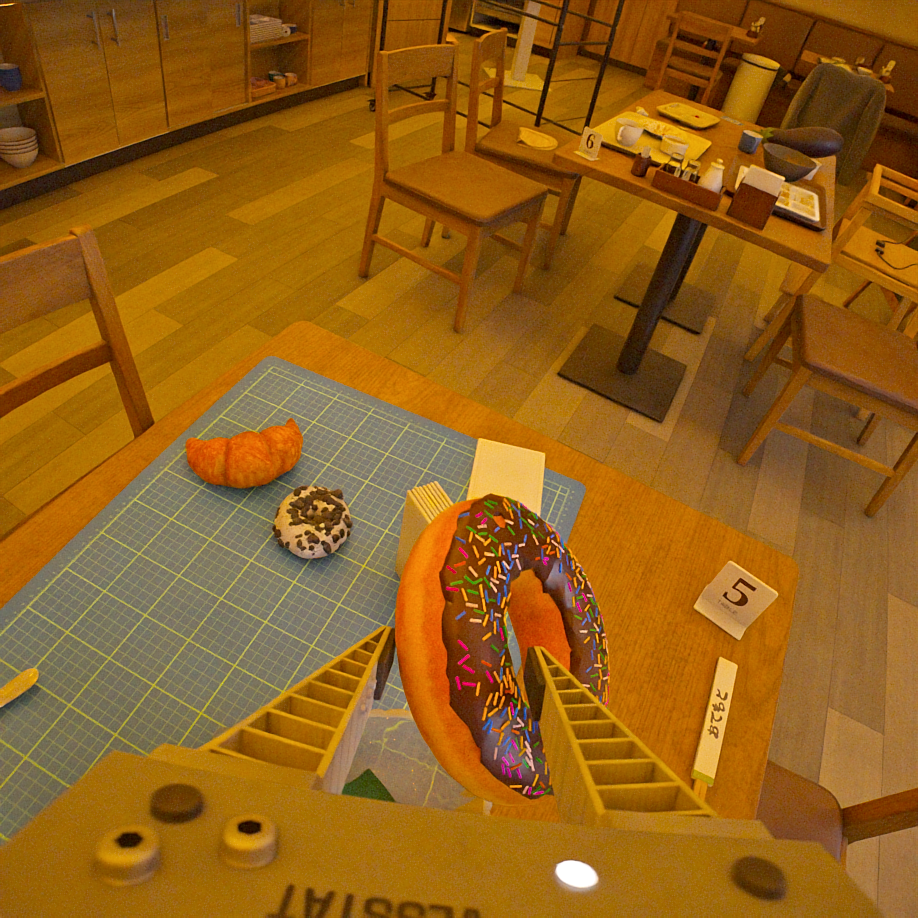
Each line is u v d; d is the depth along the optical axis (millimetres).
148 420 1080
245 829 63
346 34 3558
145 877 56
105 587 559
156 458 675
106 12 2243
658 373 2178
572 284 2545
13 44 2120
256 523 640
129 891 54
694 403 2124
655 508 752
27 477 1466
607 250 2827
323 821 71
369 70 3943
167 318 1978
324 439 737
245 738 111
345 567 623
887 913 1087
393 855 66
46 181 2418
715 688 589
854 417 2252
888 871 1142
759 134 1926
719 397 2176
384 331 2109
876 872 1138
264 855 61
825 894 66
